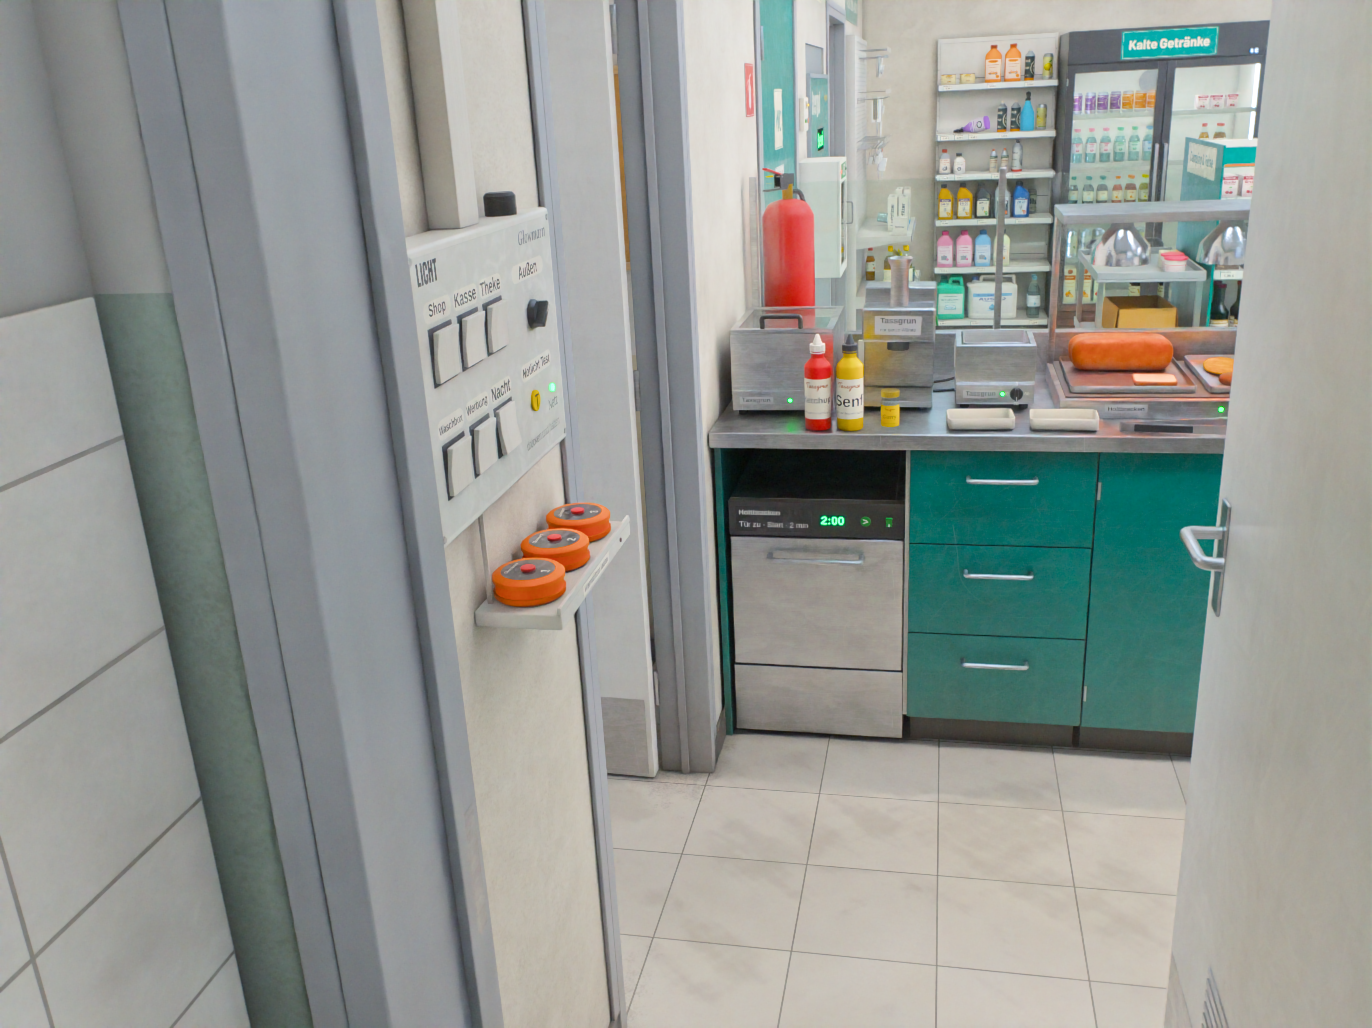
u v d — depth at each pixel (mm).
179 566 885
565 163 2639
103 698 830
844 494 3115
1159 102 7396
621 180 3300
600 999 2147
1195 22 7785
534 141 1694
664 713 3123
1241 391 1703
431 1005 1068
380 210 911
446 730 1057
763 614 3200
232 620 892
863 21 8189
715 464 3073
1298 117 1458
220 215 773
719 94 3079
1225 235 2915
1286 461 1475
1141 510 2869
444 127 1310
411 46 1288
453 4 1312
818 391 2934
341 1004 991
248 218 769
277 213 792
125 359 835
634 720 3087
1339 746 1261
